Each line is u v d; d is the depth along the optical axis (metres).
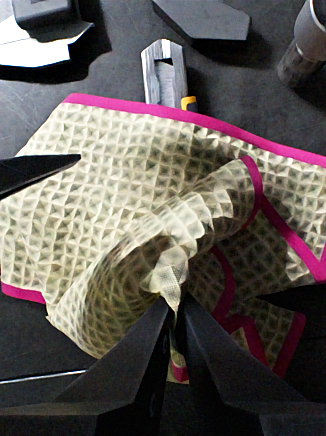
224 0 0.187
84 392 0.070
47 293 0.180
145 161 0.171
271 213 0.170
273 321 0.172
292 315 0.173
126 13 0.190
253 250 0.164
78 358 0.191
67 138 0.177
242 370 0.076
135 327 0.096
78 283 0.157
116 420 0.056
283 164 0.181
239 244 0.165
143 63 0.176
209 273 0.146
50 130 0.179
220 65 0.187
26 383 0.193
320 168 0.180
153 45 0.176
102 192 0.176
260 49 0.185
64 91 0.192
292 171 0.180
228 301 0.143
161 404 0.100
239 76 0.186
